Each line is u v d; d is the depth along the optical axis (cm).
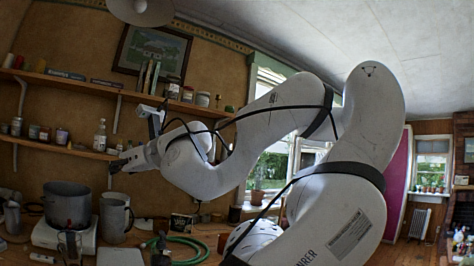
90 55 86.6
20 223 37.5
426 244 172.8
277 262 13.5
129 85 99.2
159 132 43.9
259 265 14.0
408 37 86.4
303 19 106.2
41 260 31.6
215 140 126.8
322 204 14.6
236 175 38.5
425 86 137.9
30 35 63.6
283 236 14.7
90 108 87.4
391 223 224.4
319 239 13.2
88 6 83.0
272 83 167.4
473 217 109.6
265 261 13.9
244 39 140.7
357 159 20.9
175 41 111.6
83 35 83.3
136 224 84.6
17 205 40.3
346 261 12.4
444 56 82.3
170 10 69.3
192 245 75.9
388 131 20.0
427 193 202.4
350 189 14.4
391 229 221.0
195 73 120.8
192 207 116.4
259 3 99.3
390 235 218.9
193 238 82.4
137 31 98.9
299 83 30.8
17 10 48.9
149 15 75.0
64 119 79.2
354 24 96.8
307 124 34.4
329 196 14.8
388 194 243.4
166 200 108.0
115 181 93.2
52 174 73.6
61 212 48.0
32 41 65.0
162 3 67.4
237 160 39.3
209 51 126.4
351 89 25.6
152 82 93.1
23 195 61.4
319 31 114.5
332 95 30.6
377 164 20.2
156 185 105.5
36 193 66.6
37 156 69.2
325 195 15.2
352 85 25.3
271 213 151.3
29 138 63.3
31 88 67.3
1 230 29.1
